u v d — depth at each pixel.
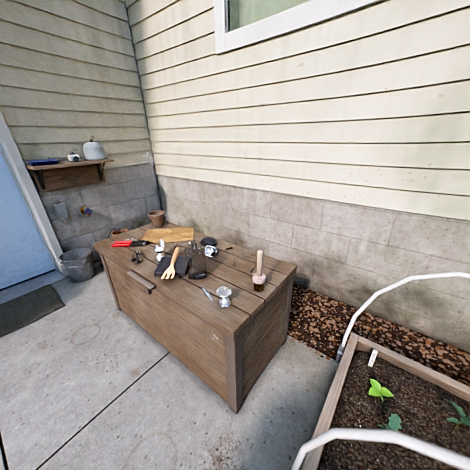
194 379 1.175
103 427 1.001
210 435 0.959
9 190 1.784
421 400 0.826
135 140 2.287
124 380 1.181
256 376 1.120
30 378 1.216
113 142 2.130
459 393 0.834
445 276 0.684
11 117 1.592
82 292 1.853
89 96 1.901
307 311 1.589
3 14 1.477
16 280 1.957
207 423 0.997
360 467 0.670
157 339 1.359
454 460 0.320
